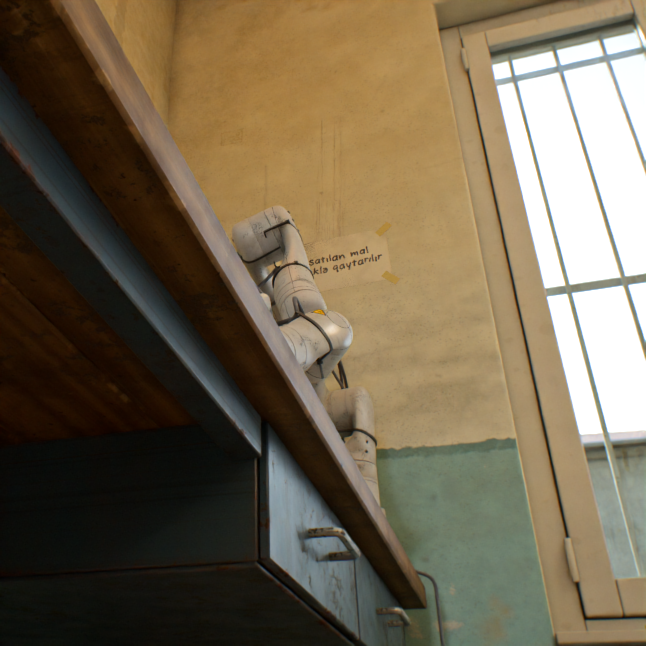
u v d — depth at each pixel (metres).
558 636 1.394
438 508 1.603
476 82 2.253
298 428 0.778
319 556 0.871
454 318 1.806
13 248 0.535
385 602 1.261
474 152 2.146
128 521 0.745
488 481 1.597
